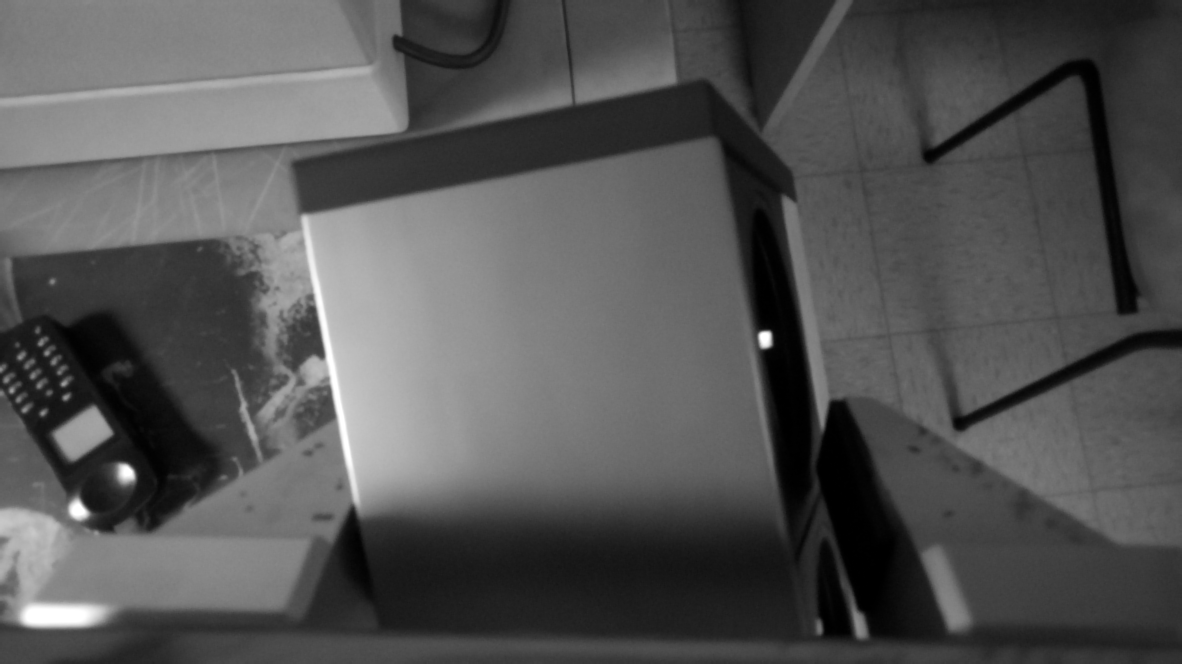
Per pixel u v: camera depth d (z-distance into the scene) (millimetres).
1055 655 58
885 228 1357
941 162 1379
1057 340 1333
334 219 86
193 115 364
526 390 85
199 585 76
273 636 61
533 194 85
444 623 87
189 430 387
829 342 1323
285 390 391
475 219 85
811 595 96
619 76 423
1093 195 1375
